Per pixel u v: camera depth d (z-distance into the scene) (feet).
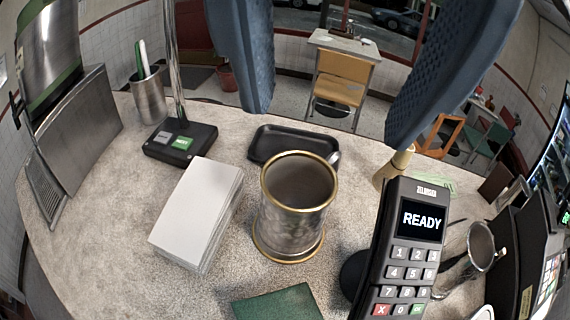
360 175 1.404
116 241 0.903
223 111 1.730
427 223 0.650
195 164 1.109
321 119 6.974
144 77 1.467
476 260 0.743
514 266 0.553
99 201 1.040
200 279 0.883
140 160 1.316
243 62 0.258
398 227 0.653
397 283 0.591
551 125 2.573
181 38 8.311
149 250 0.926
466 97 0.188
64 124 0.814
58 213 0.829
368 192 1.318
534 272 0.309
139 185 1.183
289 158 0.902
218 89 7.760
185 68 8.988
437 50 0.187
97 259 0.783
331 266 0.996
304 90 8.107
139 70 1.289
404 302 0.562
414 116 0.260
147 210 1.081
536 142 3.990
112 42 5.583
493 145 7.089
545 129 3.140
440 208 0.664
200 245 0.826
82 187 1.071
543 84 2.694
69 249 0.727
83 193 1.042
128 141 1.425
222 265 0.951
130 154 1.341
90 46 4.436
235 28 0.207
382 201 0.778
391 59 7.157
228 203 1.007
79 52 0.844
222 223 1.005
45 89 0.565
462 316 0.685
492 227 0.991
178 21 7.643
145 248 0.927
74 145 0.963
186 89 7.706
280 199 1.145
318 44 5.163
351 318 0.633
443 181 1.425
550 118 2.598
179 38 8.320
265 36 0.264
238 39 0.222
